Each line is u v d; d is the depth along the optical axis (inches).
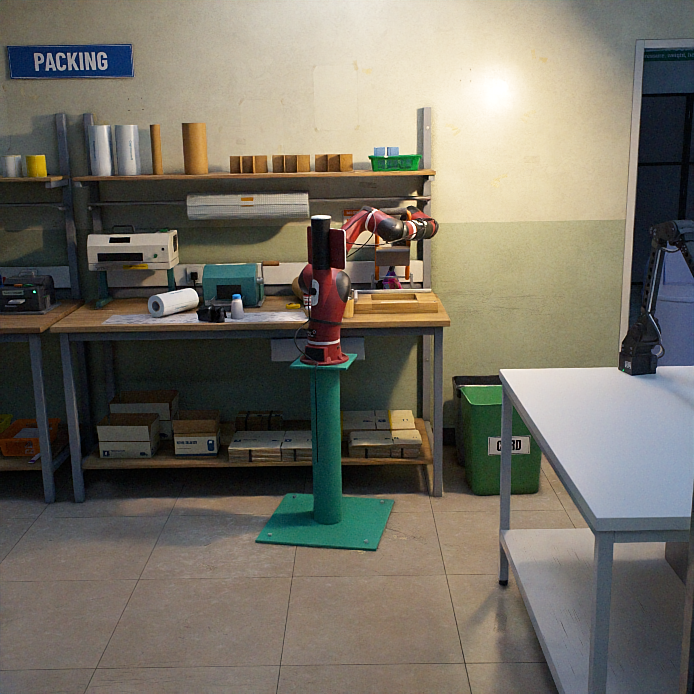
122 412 179.16
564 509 161.50
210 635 122.89
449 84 177.96
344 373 191.77
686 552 114.91
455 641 120.33
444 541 149.63
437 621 125.30
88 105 179.27
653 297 121.11
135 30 175.95
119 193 183.24
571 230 184.49
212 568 141.84
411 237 161.44
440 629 123.28
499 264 186.19
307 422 190.11
